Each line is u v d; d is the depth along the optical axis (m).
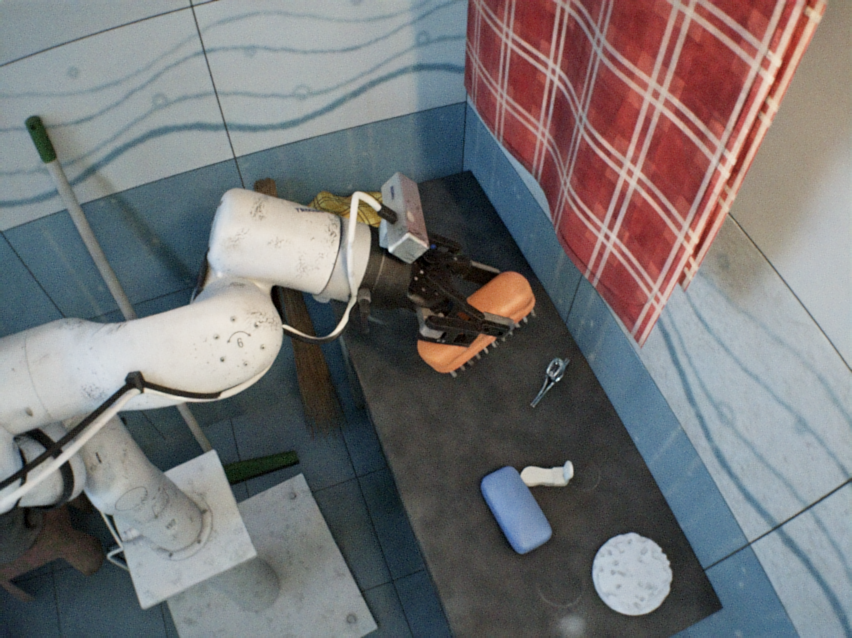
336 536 1.579
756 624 0.697
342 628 1.437
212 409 1.694
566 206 0.532
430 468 0.891
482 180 1.201
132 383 0.438
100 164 0.963
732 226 0.571
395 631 1.445
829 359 0.492
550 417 0.934
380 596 1.493
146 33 0.818
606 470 0.885
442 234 1.142
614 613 0.771
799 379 0.537
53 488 0.664
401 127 1.144
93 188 0.994
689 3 0.315
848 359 0.470
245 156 1.069
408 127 1.150
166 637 1.425
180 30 0.836
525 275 1.088
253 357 0.474
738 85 0.307
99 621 1.438
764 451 0.615
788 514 0.597
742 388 0.627
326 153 1.131
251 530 1.574
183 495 0.947
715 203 0.359
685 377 0.730
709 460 0.725
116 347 0.444
